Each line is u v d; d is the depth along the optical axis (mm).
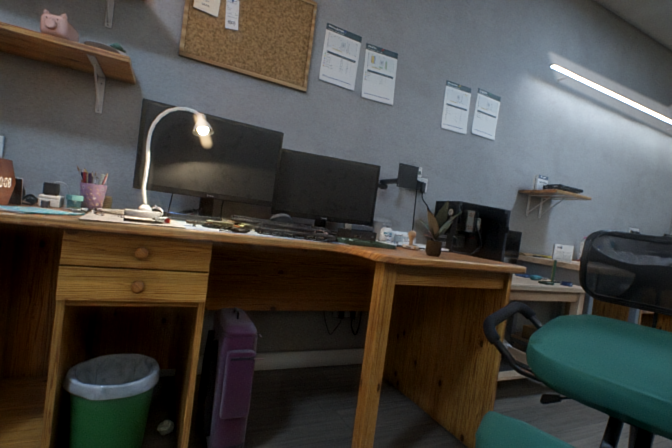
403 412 1609
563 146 2738
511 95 2463
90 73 1450
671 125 3377
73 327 1063
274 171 1583
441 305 1616
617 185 3081
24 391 1280
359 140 1995
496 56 2377
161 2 1539
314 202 1711
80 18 1426
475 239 2318
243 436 1203
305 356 1944
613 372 753
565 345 858
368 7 1954
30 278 1355
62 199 1287
